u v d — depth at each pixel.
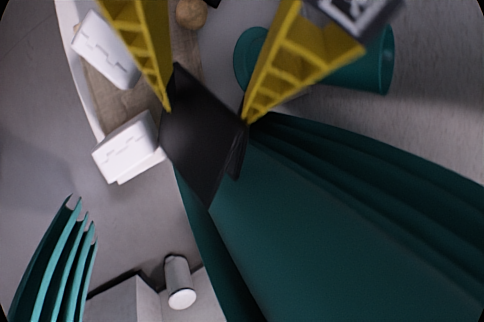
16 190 0.484
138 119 0.166
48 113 0.557
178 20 0.184
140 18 0.054
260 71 0.077
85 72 0.158
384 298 0.056
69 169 0.717
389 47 0.116
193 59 0.236
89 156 0.778
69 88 0.602
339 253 0.085
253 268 0.126
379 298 0.058
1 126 0.345
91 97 0.173
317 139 0.273
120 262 1.090
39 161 0.577
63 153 0.672
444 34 0.099
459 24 0.072
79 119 0.687
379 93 0.118
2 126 0.350
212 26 0.232
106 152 0.147
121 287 1.007
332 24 0.064
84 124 0.713
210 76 0.260
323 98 0.365
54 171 0.656
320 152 0.271
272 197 0.140
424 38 0.130
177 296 1.051
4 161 0.395
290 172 0.164
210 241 0.211
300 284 0.091
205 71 0.253
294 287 0.093
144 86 0.212
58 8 0.102
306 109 0.431
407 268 0.058
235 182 0.180
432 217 0.114
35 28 0.357
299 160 0.256
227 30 0.246
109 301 0.903
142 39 0.074
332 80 0.157
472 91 0.085
